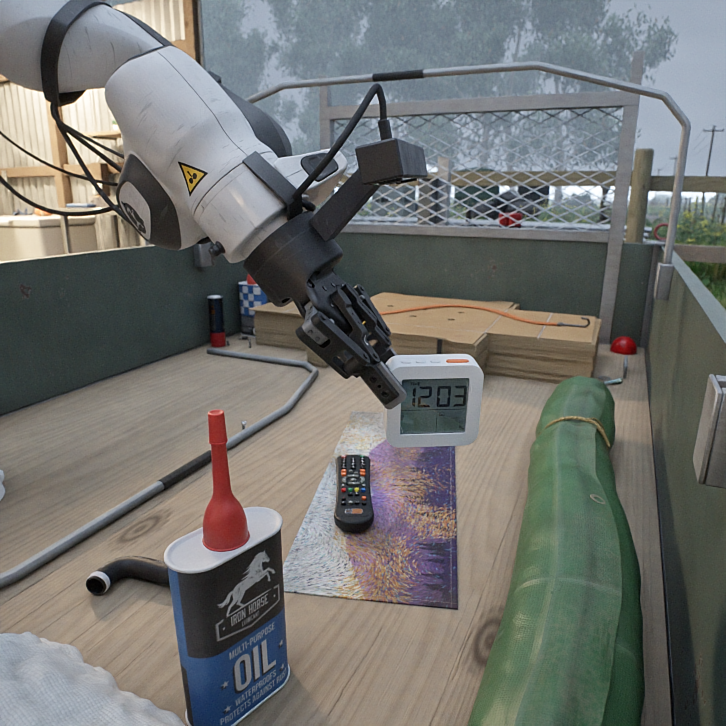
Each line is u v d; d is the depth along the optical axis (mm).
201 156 433
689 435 629
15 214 3851
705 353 598
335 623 586
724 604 374
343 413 1157
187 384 1327
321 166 402
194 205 448
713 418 378
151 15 3373
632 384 1344
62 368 1241
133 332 1416
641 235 2972
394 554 698
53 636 560
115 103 442
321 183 467
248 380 1359
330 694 500
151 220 492
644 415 1152
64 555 690
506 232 1752
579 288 1711
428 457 960
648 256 1608
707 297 735
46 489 846
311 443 1016
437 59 45099
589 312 1718
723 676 347
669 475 747
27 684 389
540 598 474
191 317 1606
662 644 554
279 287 454
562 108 1604
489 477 896
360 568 671
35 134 4043
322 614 598
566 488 636
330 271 495
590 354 1292
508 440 1032
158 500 821
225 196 433
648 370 1400
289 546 716
